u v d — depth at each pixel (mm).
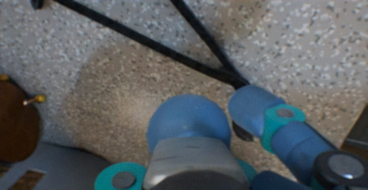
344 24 177
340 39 183
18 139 265
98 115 283
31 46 251
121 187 78
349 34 180
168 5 198
